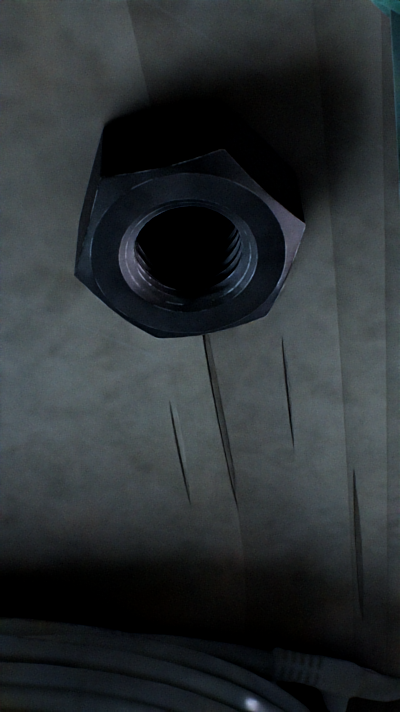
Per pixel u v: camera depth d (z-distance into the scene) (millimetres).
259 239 159
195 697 231
